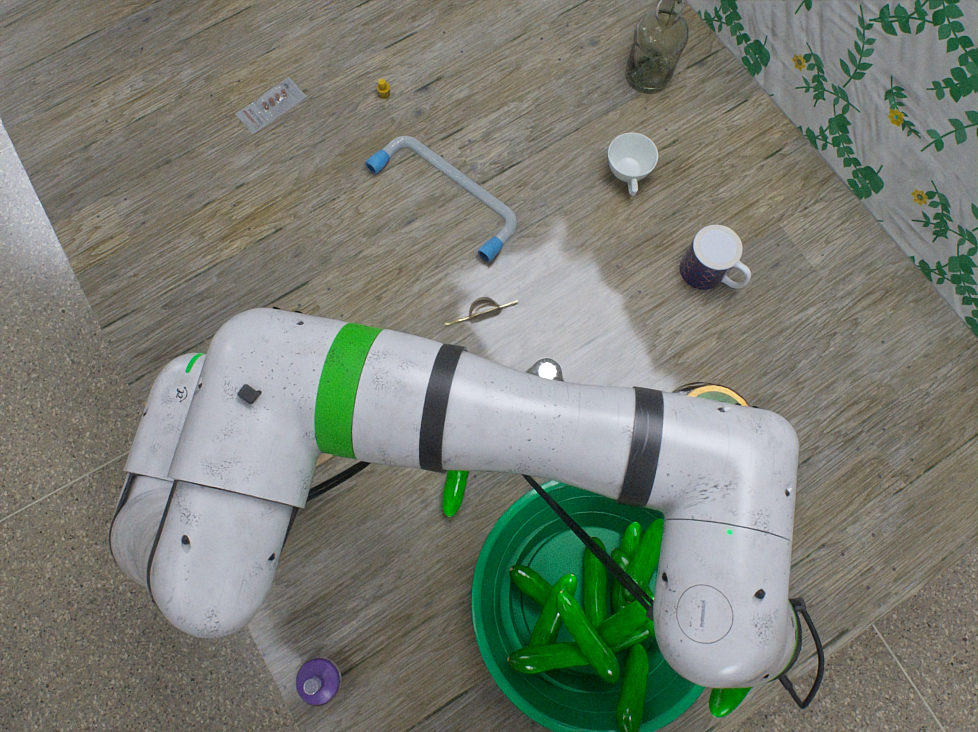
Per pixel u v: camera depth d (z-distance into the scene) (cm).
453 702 109.4
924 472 118.0
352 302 128.2
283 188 135.0
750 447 58.2
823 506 116.8
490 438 60.9
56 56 144.5
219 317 127.8
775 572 55.7
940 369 122.9
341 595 114.1
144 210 134.2
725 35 140.5
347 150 137.0
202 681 182.8
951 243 118.3
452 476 115.9
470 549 115.8
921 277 127.8
